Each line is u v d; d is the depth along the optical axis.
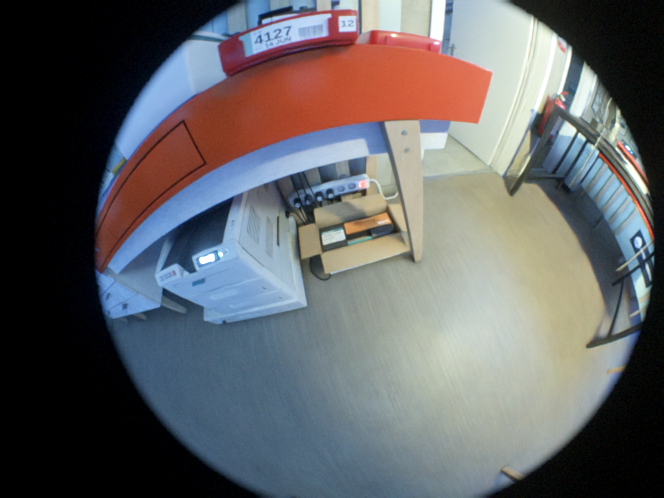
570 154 1.013
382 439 0.391
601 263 0.739
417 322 0.665
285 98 0.154
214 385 0.424
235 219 0.324
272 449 0.296
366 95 0.187
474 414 0.418
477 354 0.572
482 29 0.437
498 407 0.412
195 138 0.127
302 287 0.696
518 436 0.269
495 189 1.125
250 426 0.349
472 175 1.198
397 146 0.281
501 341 0.588
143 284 0.311
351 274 0.779
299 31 0.074
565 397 0.294
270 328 0.633
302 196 0.738
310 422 0.422
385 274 0.779
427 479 0.225
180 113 0.083
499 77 0.692
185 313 0.597
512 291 0.712
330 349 0.605
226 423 0.314
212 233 0.322
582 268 0.740
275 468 0.218
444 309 0.690
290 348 0.595
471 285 0.742
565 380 0.366
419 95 0.201
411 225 0.521
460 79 0.178
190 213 0.245
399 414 0.458
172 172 0.136
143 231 0.176
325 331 0.644
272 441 0.327
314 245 0.657
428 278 0.767
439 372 0.548
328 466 0.287
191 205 0.233
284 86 0.139
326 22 0.073
